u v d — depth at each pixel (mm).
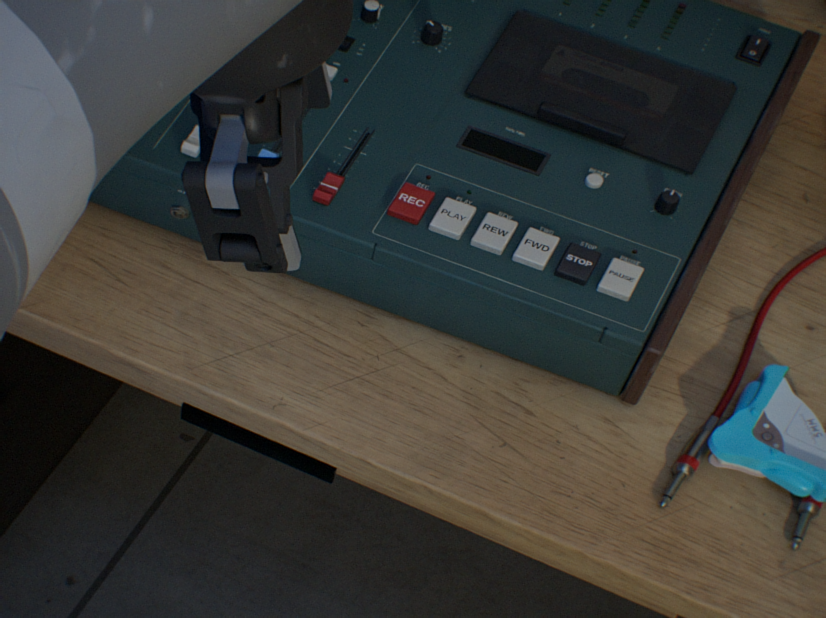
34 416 1880
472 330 1280
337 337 1294
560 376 1296
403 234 1249
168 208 1294
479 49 1350
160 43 428
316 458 1271
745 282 1360
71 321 1277
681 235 1275
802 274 1370
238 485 2060
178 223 1306
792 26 1510
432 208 1264
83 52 405
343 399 1266
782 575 1228
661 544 1231
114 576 1983
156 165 1259
